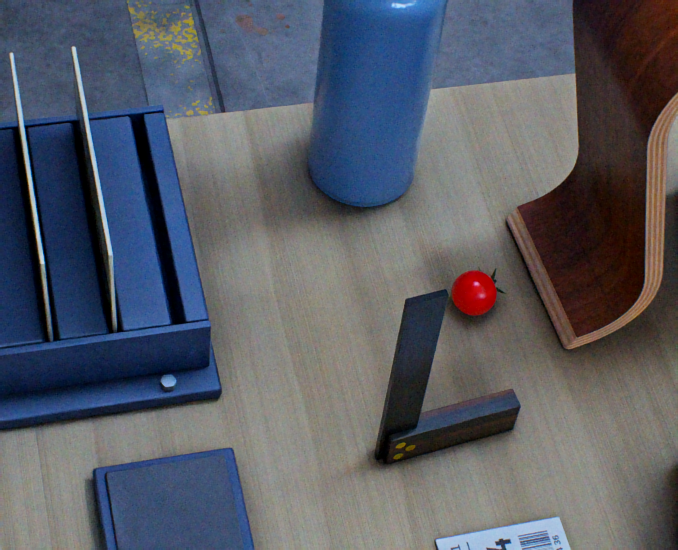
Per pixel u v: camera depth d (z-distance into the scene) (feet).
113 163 3.022
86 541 2.738
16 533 2.736
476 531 2.809
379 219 3.204
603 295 3.041
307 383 2.962
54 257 2.883
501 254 3.177
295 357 2.994
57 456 2.830
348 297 3.085
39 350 2.766
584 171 3.098
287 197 3.218
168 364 2.892
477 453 2.903
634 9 2.569
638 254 2.894
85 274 2.866
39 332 2.785
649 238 2.804
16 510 2.761
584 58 2.791
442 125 3.367
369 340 3.030
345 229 3.182
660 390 3.016
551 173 3.313
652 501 2.873
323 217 3.196
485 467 2.887
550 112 3.414
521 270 3.157
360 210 3.214
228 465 2.806
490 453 2.905
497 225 3.220
